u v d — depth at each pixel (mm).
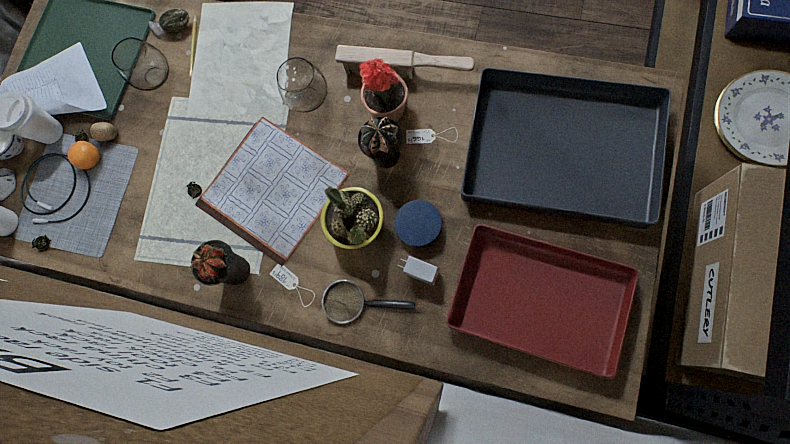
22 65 1268
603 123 1072
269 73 1192
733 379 1169
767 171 1047
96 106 1218
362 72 977
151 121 1201
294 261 1087
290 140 1146
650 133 1057
